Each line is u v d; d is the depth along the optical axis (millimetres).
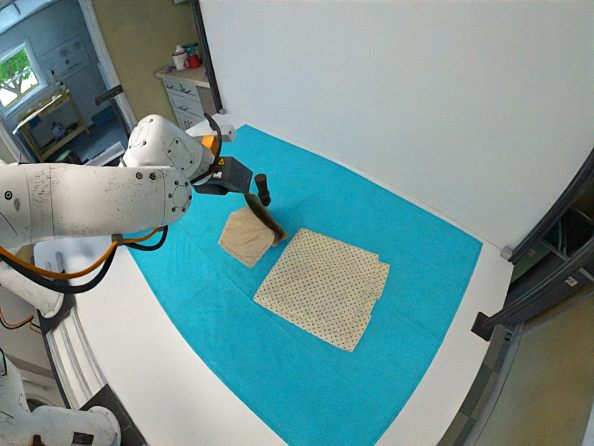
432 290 579
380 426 397
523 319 954
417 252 652
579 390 386
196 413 427
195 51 1670
